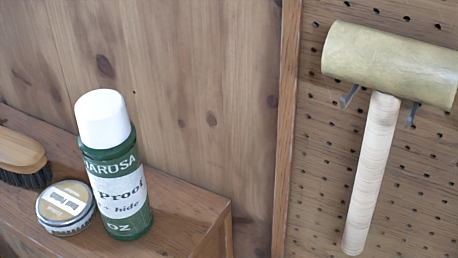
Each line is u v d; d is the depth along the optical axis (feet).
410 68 1.117
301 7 1.339
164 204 2.133
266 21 1.523
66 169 2.309
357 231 1.572
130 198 1.832
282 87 1.534
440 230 1.566
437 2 1.144
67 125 2.511
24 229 2.023
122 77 2.048
